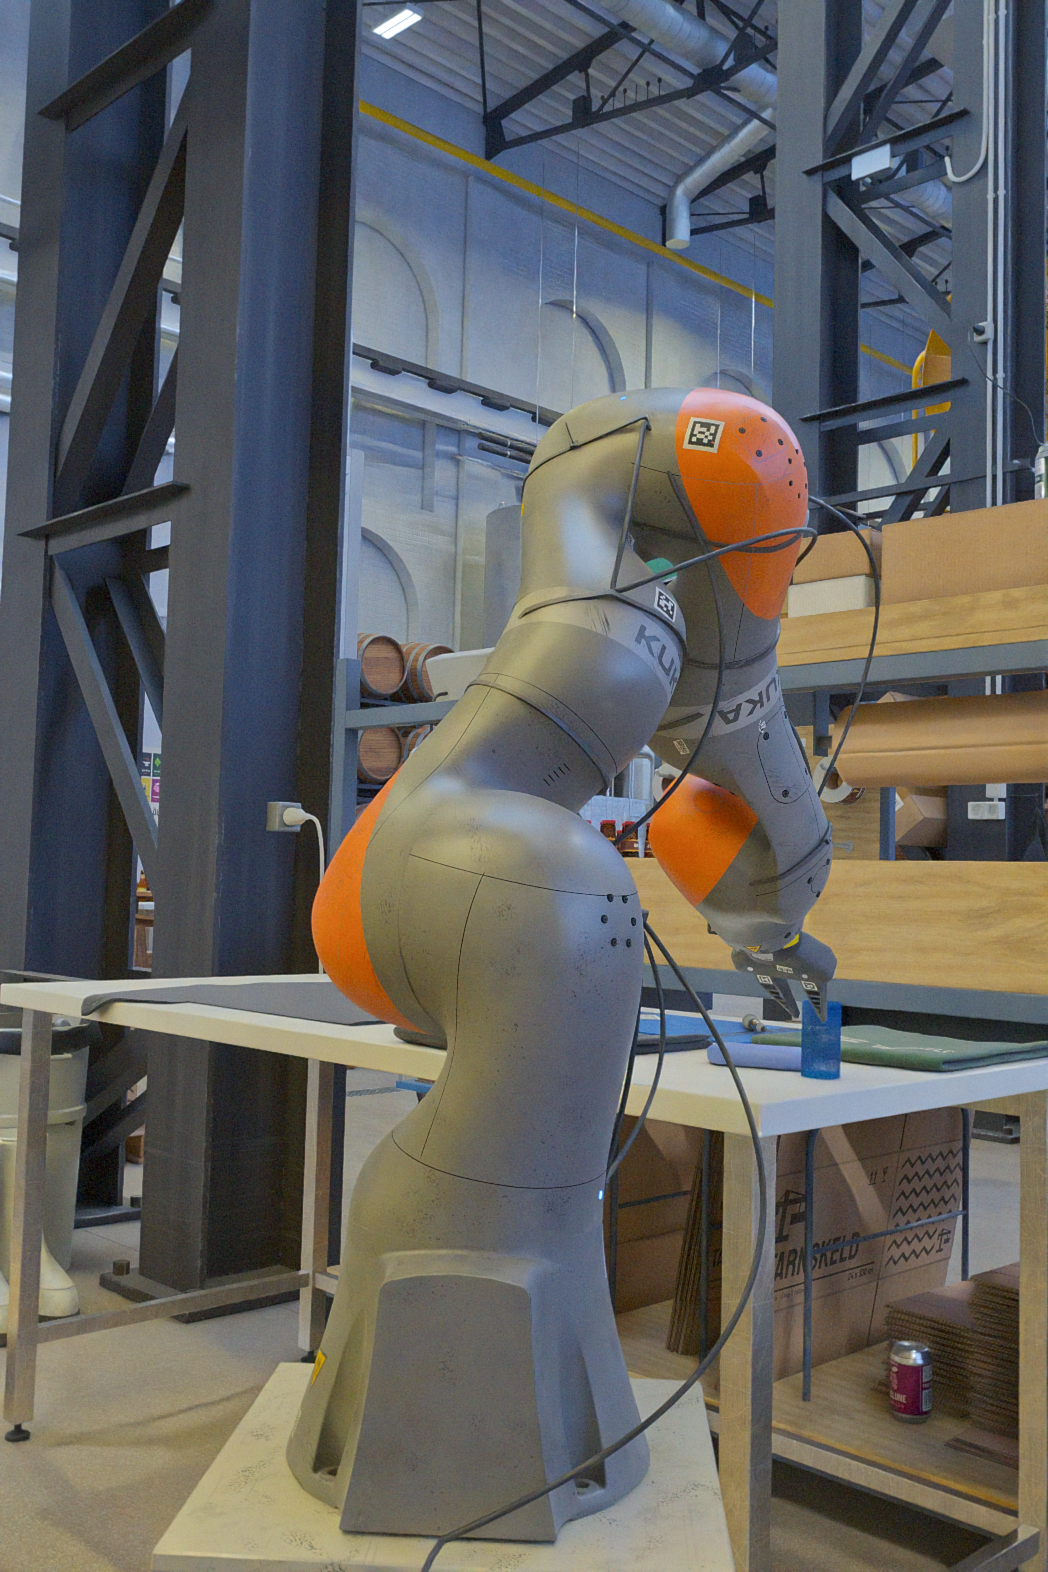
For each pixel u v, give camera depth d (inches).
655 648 42.15
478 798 38.65
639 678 41.56
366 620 763.54
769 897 53.43
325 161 153.50
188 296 147.15
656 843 55.10
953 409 253.59
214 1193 141.63
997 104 251.39
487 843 36.97
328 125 153.56
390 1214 36.92
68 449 165.91
